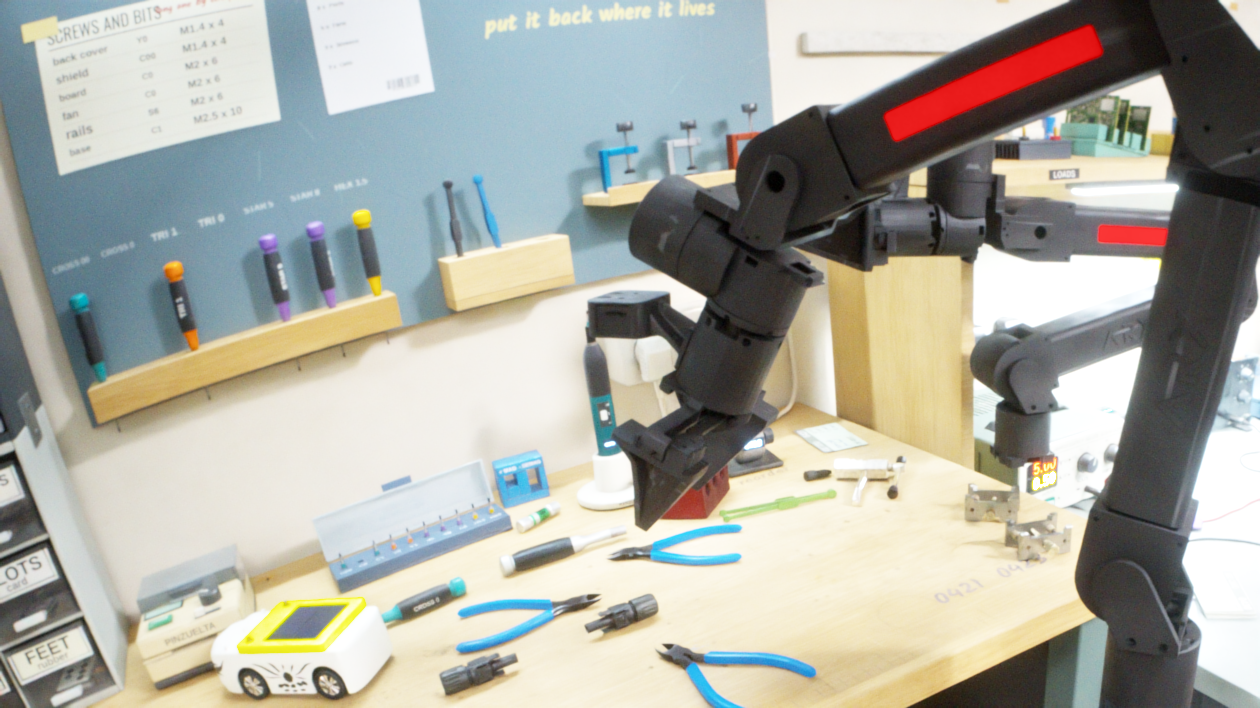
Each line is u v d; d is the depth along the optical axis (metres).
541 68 0.810
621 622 0.732
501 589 0.810
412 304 0.853
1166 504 0.517
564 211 0.900
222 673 0.674
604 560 0.844
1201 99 0.378
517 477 0.954
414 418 0.925
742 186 0.504
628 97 0.876
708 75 0.913
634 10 0.830
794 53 0.971
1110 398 1.573
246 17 0.623
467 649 0.719
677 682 0.673
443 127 0.785
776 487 0.963
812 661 0.687
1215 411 0.480
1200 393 0.474
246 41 0.635
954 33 1.056
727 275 0.547
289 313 0.762
